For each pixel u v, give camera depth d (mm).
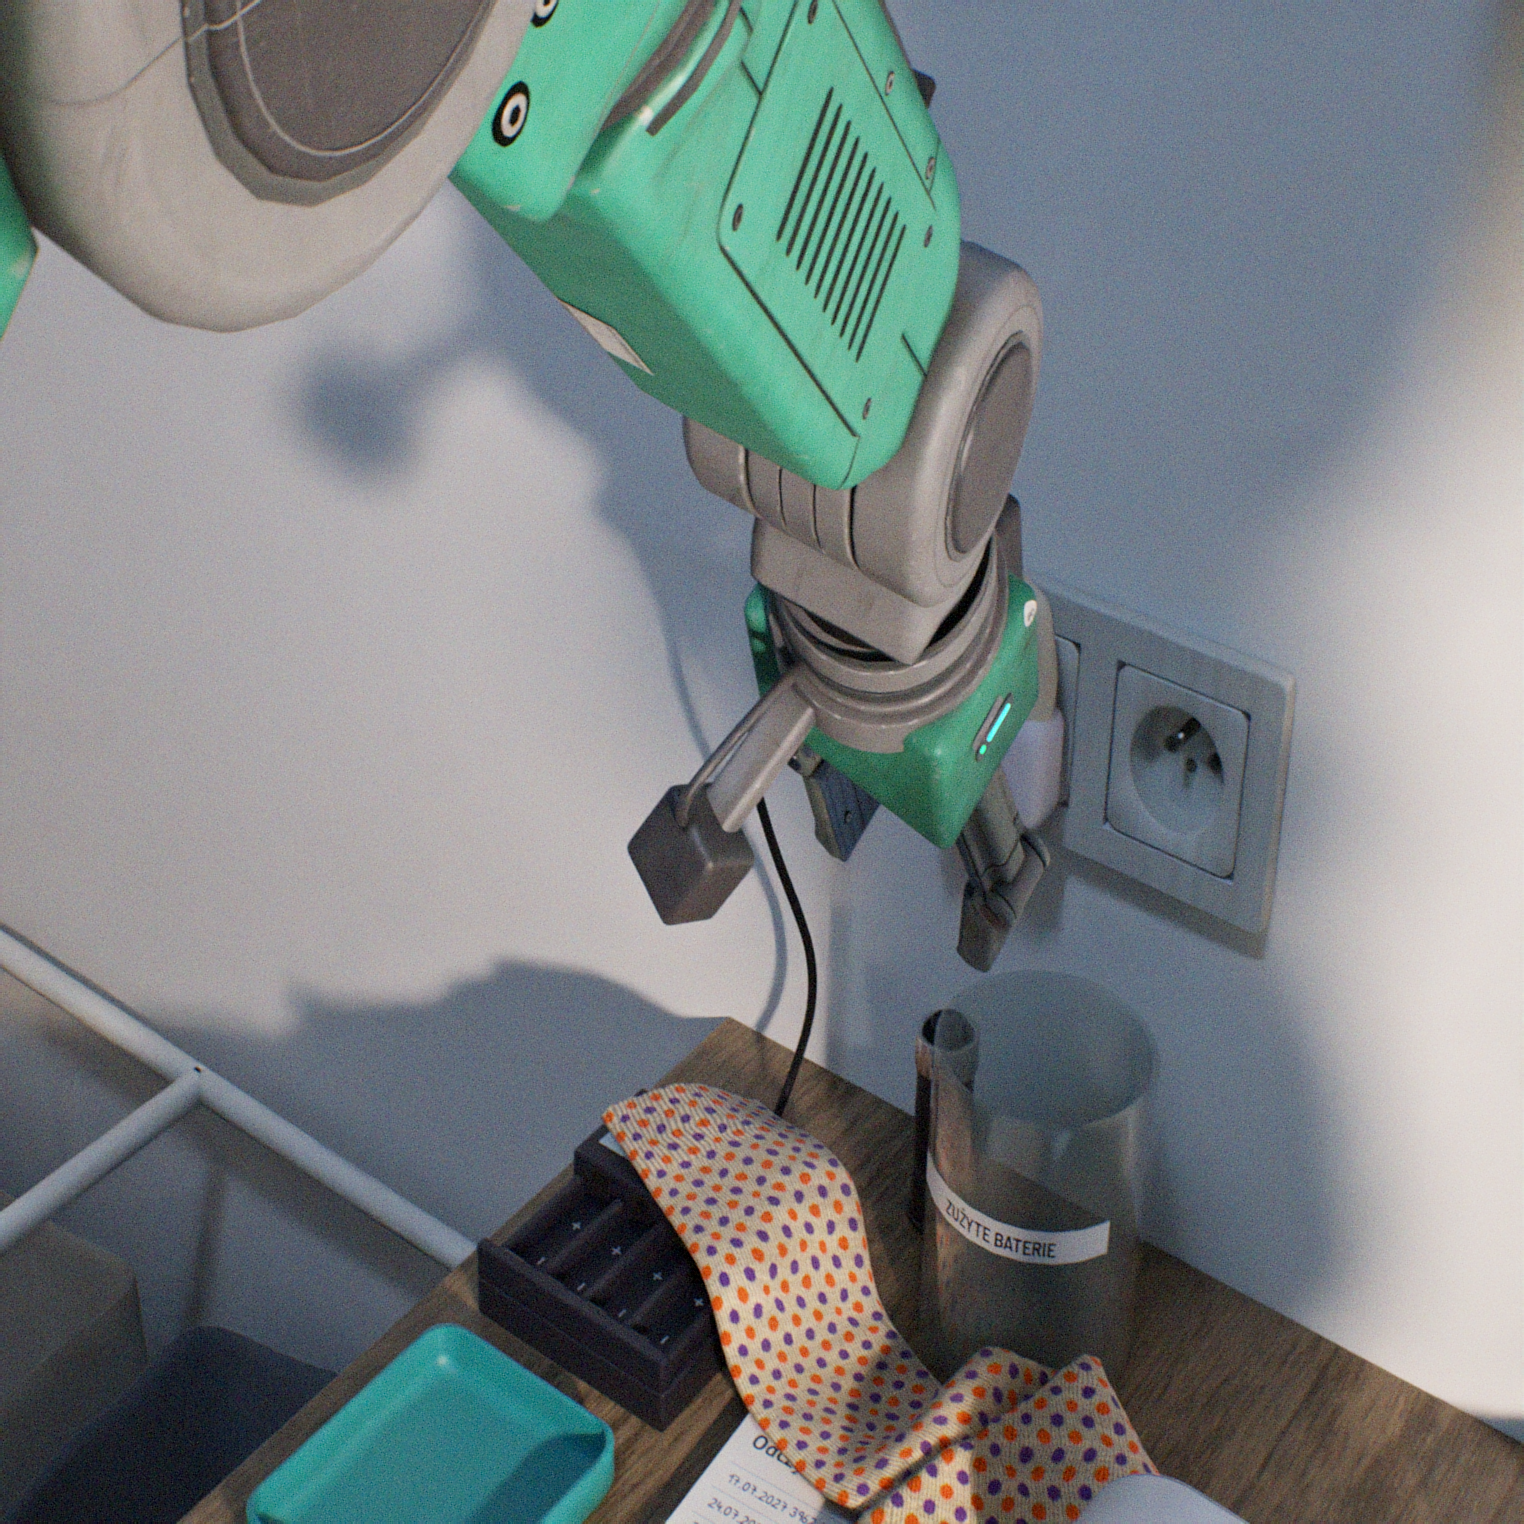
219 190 279
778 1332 892
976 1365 860
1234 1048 916
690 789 663
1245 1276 944
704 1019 1090
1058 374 876
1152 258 839
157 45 259
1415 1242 891
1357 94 775
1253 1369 913
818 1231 921
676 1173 931
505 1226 964
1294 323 813
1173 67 812
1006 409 594
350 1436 860
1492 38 742
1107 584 890
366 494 1126
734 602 1005
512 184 369
